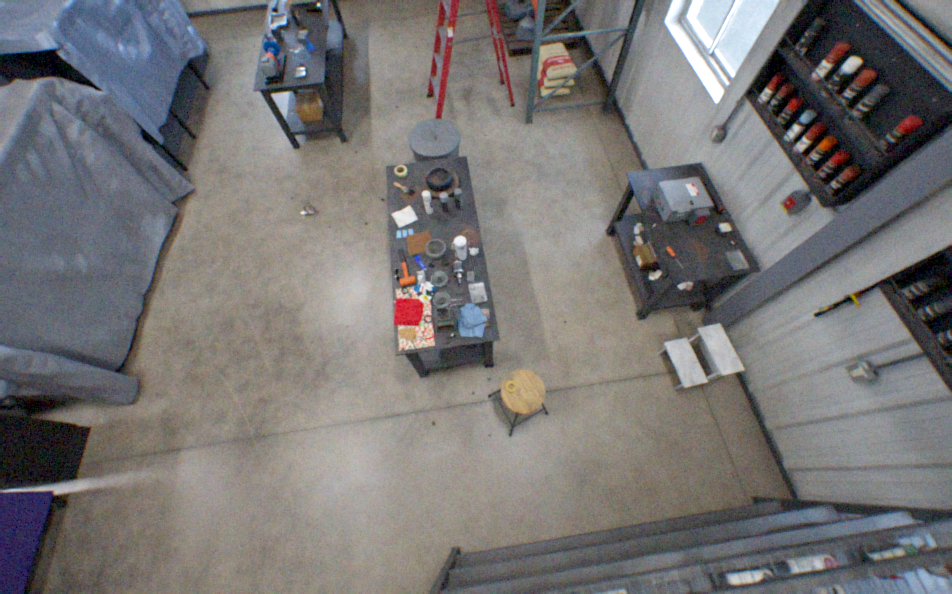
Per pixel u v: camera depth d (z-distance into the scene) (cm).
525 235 420.6
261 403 347.1
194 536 302.1
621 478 311.7
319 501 310.6
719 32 327.7
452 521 301.6
